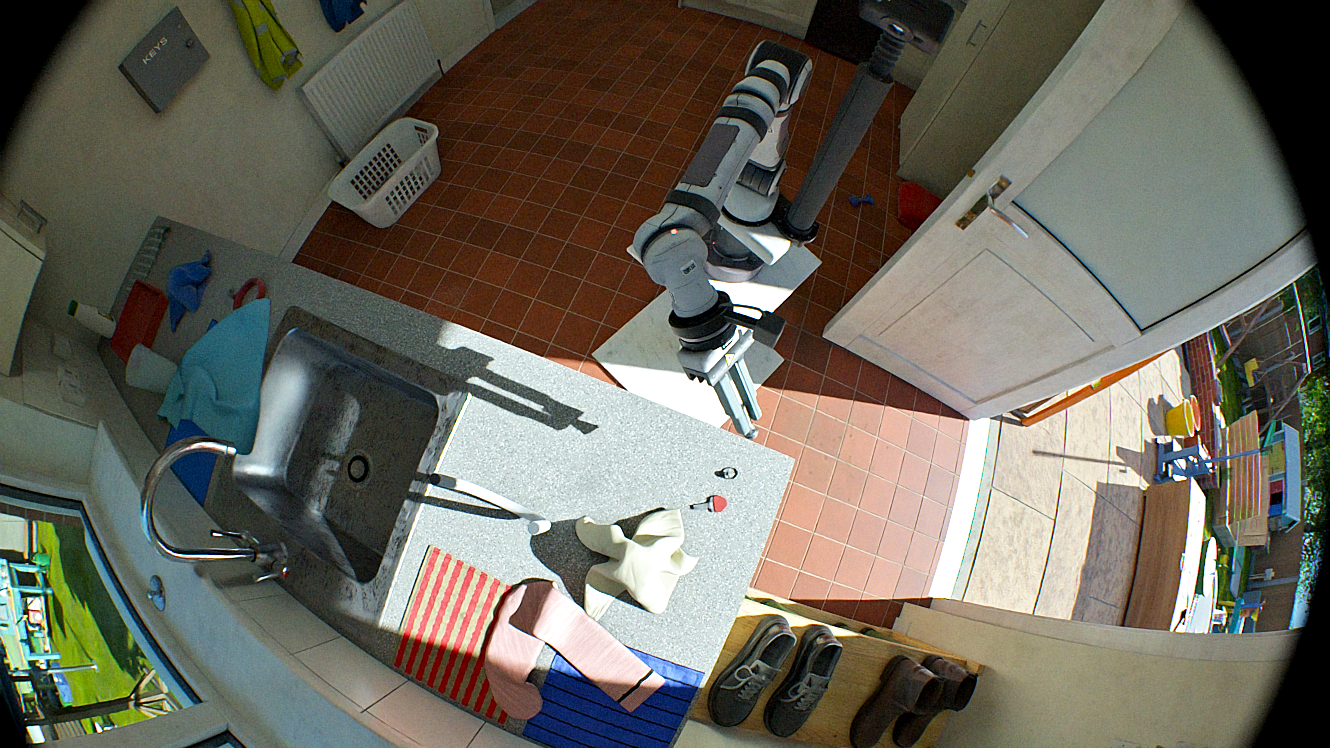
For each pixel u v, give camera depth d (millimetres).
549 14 2262
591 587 619
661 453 686
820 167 593
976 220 799
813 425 1636
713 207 375
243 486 667
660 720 593
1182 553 1036
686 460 684
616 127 1949
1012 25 757
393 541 642
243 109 996
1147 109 220
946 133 1518
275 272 753
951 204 811
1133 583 1455
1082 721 446
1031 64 862
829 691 914
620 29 2198
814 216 712
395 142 1741
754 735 902
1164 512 1315
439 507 659
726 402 505
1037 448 1641
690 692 605
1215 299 323
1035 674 690
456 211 1822
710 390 1640
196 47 516
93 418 451
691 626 630
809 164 1930
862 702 904
